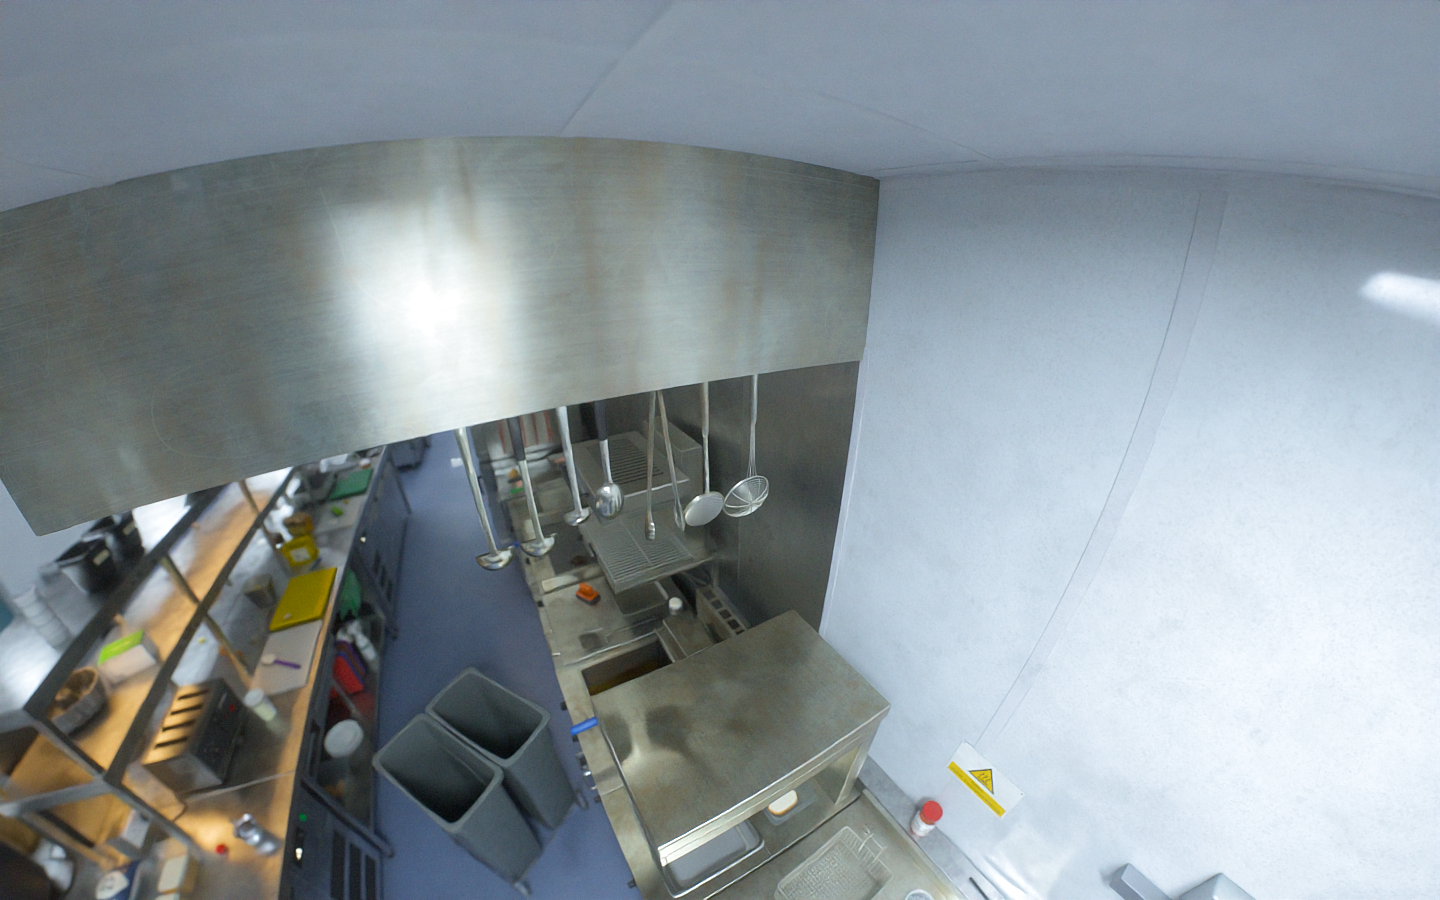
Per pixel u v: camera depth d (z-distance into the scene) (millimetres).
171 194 317
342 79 257
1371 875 263
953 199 716
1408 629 265
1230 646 464
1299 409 358
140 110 185
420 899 1467
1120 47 204
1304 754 367
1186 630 522
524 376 656
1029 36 225
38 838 648
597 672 1805
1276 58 148
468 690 1730
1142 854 587
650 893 1020
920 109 411
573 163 560
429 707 1539
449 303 556
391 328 527
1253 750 431
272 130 308
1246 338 396
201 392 415
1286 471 382
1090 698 680
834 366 1120
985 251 696
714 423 1782
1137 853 596
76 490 346
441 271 533
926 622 1035
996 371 745
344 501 2869
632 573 1811
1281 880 370
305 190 402
